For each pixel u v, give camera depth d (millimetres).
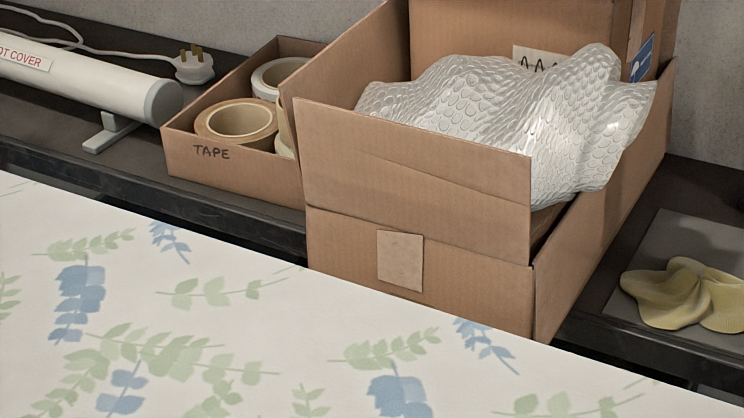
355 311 608
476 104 975
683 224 1181
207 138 1251
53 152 1379
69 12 1756
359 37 1065
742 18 1198
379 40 1099
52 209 707
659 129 1220
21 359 589
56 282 643
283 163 1213
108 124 1383
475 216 921
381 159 939
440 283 989
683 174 1268
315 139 967
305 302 617
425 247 974
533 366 565
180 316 612
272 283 633
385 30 1106
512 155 861
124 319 612
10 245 676
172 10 1636
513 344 580
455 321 597
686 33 1241
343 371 569
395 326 596
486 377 560
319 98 1020
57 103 1482
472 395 550
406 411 543
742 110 1257
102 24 1686
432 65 1036
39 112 1464
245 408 550
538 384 554
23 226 692
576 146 915
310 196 1013
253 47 1593
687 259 1121
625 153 1111
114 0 1688
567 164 917
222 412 549
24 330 608
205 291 629
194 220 1298
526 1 1022
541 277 947
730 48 1224
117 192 1346
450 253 962
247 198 1270
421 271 991
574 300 1082
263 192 1254
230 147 1239
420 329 593
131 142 1388
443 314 603
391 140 920
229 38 1608
